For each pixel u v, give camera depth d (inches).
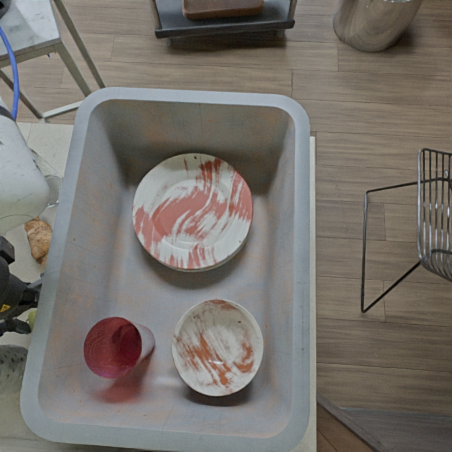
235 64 74.92
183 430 18.42
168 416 20.12
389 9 65.01
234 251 25.65
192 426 18.95
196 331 24.04
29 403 18.84
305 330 19.58
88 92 43.52
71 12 79.39
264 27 70.27
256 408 22.10
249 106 23.52
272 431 18.60
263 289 26.69
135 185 29.41
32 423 18.58
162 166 27.60
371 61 74.52
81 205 22.69
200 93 23.76
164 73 74.62
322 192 66.90
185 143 27.71
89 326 24.03
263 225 28.16
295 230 21.11
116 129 26.13
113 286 26.91
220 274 27.37
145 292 27.10
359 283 62.25
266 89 73.14
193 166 27.65
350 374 58.33
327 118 71.09
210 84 73.70
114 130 26.08
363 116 71.07
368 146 69.29
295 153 22.46
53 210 29.17
